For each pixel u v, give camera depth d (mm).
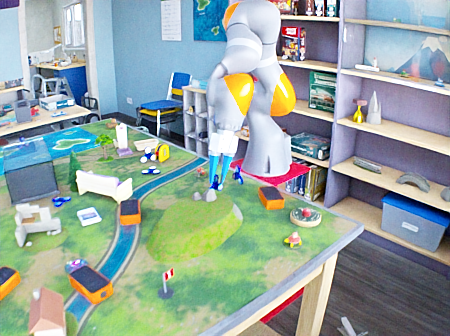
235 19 1310
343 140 2586
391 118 2441
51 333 631
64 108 3389
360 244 2494
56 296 700
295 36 2656
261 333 1496
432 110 2174
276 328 1795
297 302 1977
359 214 2645
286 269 901
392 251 2370
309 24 2728
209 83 1212
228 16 1333
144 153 1697
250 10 1296
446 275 2058
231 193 1306
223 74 1274
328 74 2523
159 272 891
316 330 1271
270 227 1091
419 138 2076
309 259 937
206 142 3581
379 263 2271
